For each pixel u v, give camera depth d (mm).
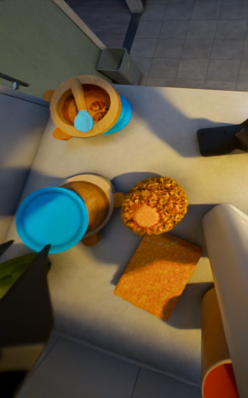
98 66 1030
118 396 177
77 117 212
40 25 683
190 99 260
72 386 180
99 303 226
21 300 52
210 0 1366
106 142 268
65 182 244
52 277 242
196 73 1265
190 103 258
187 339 203
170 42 1351
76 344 217
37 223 196
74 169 268
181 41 1337
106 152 265
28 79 679
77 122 211
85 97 258
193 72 1270
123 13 1481
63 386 179
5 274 193
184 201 179
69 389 178
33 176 277
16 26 605
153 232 151
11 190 263
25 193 274
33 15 651
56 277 241
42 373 187
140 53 1376
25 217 198
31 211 199
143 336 211
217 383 146
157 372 199
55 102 232
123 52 1070
